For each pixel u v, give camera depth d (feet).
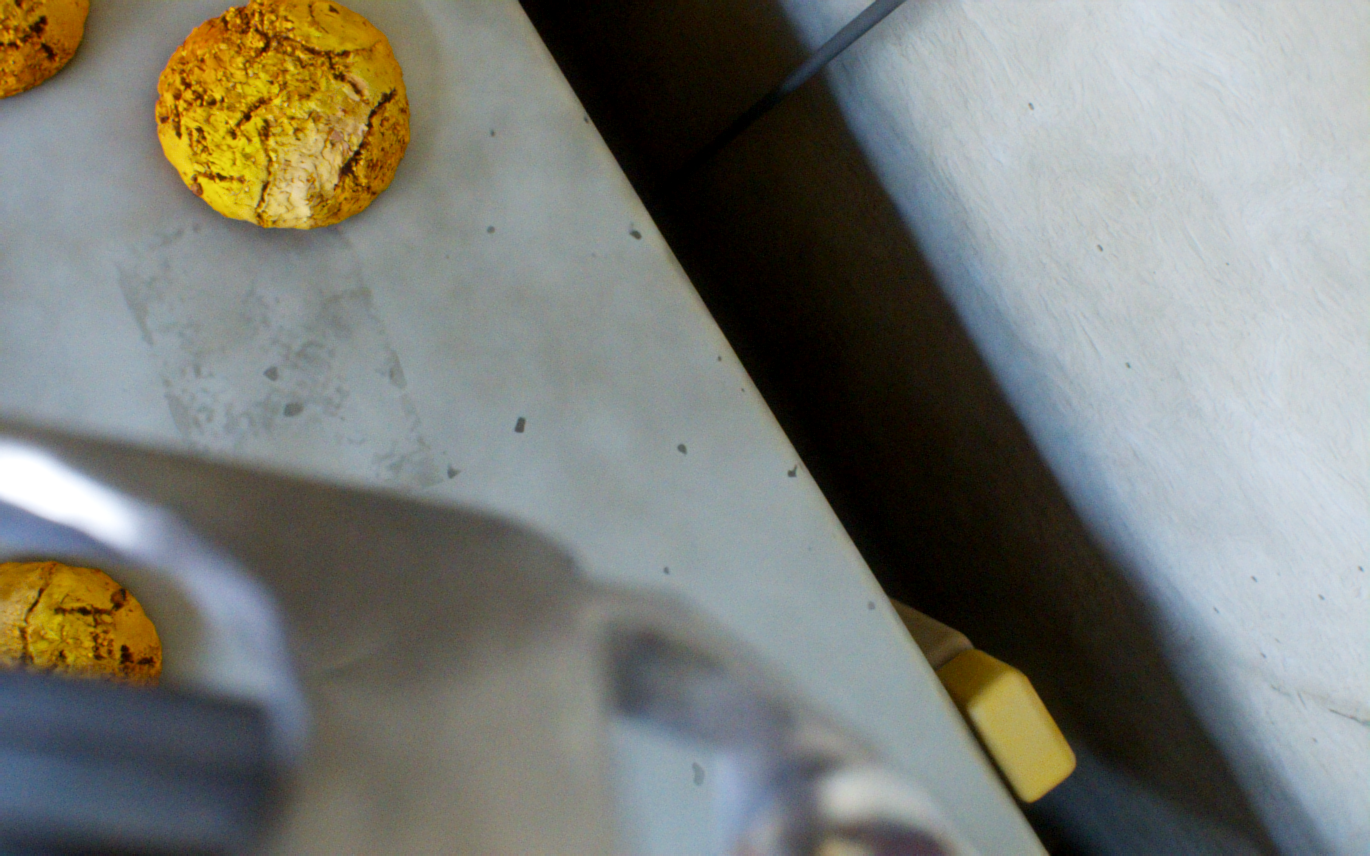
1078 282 1.417
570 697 0.177
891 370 2.146
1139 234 1.257
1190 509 1.506
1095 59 1.155
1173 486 1.509
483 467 1.315
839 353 2.348
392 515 0.240
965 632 2.753
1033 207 1.406
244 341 1.257
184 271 1.241
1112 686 2.124
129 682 0.198
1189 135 1.102
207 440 1.253
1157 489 1.549
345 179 1.210
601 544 1.347
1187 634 1.730
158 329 1.239
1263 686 1.620
